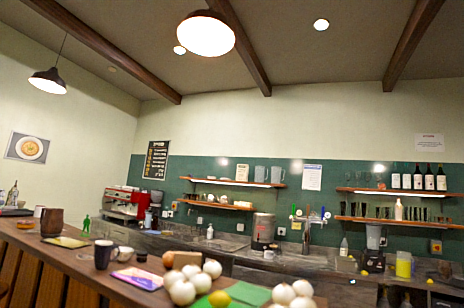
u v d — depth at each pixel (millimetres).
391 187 2186
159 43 2234
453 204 1928
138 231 2574
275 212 2619
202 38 1051
